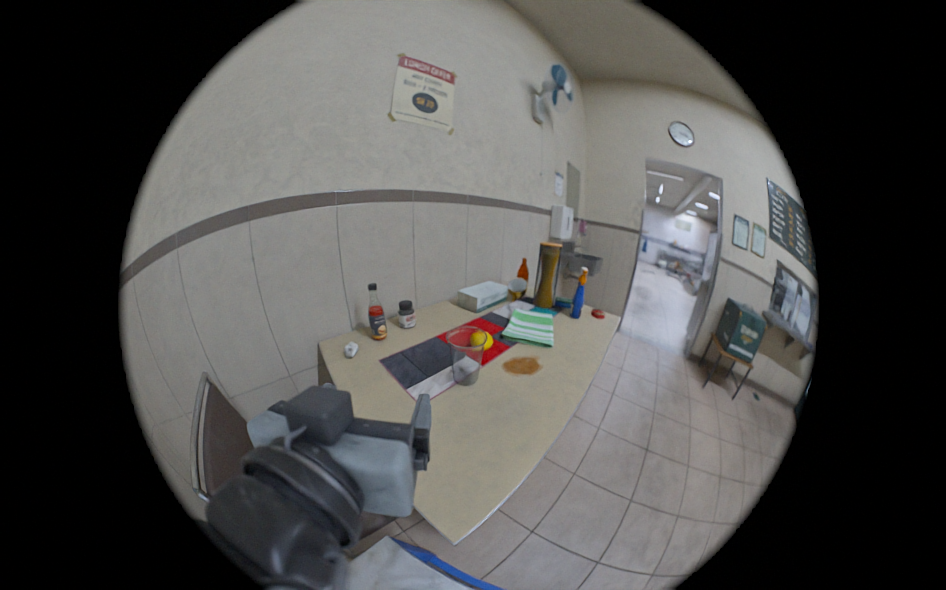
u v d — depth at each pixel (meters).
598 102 1.452
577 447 0.985
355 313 0.737
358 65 0.349
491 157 0.959
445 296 1.045
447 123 0.714
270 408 0.097
